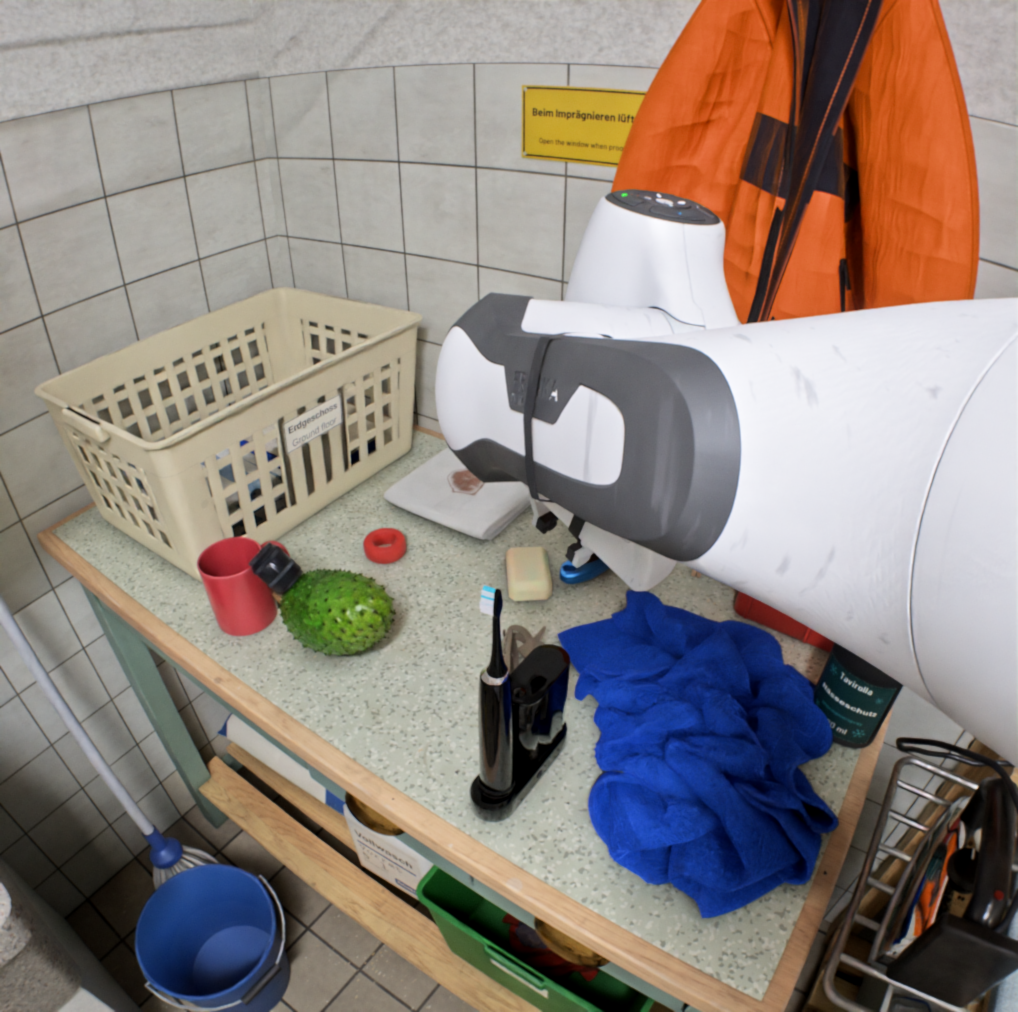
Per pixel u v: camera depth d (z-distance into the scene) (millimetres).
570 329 324
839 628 165
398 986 1265
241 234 1173
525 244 958
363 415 1045
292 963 1292
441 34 841
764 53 582
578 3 722
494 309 321
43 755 1176
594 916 569
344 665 805
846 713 677
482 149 912
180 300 1124
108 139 895
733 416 168
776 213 592
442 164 961
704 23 567
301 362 1269
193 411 1235
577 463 224
